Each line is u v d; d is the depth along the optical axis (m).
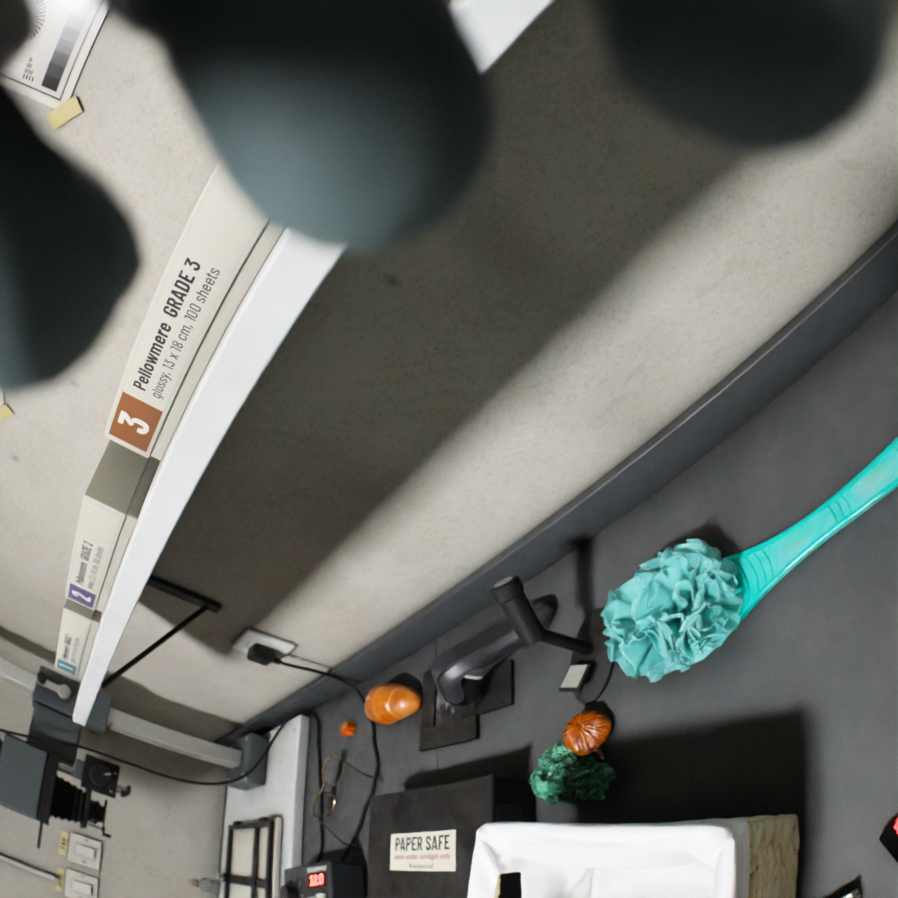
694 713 0.452
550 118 0.365
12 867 0.753
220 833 1.209
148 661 0.975
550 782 0.498
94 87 0.313
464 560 0.723
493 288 0.464
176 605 0.809
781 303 0.471
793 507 0.465
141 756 1.218
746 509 0.510
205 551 0.706
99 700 0.933
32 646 0.992
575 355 0.512
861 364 0.453
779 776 0.352
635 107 0.357
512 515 0.664
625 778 0.471
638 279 0.459
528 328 0.492
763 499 0.498
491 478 0.619
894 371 0.418
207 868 1.111
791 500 0.470
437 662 0.660
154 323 0.251
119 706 1.213
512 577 0.545
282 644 0.868
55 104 0.313
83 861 0.898
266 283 0.191
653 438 0.576
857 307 0.452
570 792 0.482
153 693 1.108
